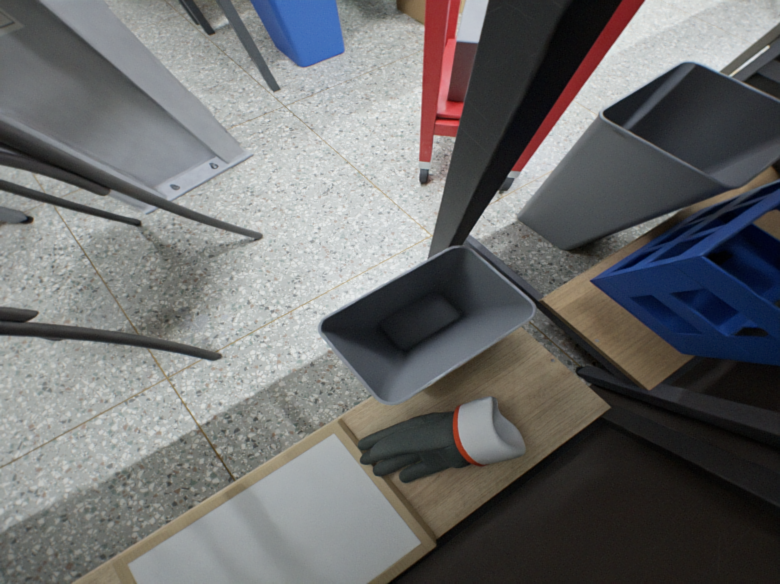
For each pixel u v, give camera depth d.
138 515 0.453
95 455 0.480
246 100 0.754
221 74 0.787
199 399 0.509
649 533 0.247
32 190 0.433
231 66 0.798
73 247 0.611
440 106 0.456
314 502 0.308
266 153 0.695
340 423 0.338
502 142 0.124
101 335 0.347
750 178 0.290
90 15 0.365
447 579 0.313
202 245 0.612
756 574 0.191
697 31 0.845
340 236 0.618
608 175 0.373
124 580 0.286
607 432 0.385
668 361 0.370
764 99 0.332
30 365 0.529
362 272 0.590
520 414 0.350
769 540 0.203
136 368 0.527
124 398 0.510
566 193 0.454
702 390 0.362
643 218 0.390
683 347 0.360
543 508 0.329
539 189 0.497
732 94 0.347
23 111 0.421
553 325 0.553
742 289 0.244
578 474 0.347
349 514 0.305
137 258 0.602
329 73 0.788
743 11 0.876
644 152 0.316
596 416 0.349
